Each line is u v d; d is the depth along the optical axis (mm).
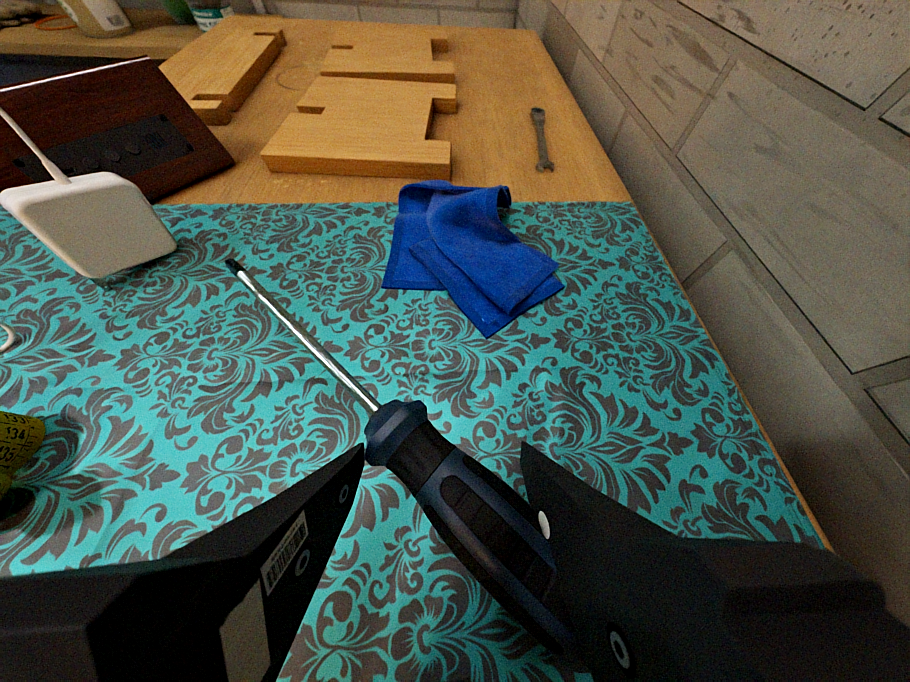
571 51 461
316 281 217
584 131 367
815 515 164
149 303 200
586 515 72
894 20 130
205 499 142
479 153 327
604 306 217
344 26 545
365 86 365
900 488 132
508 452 160
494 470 154
